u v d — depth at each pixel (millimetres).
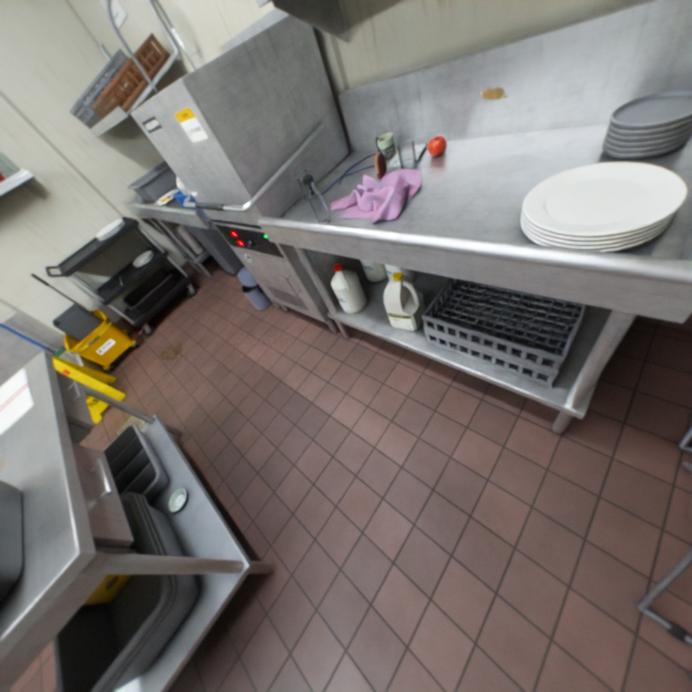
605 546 929
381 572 1097
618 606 848
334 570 1156
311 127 1309
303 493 1388
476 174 958
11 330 2427
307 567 1196
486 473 1166
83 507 697
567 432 1150
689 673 742
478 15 902
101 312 2720
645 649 788
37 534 657
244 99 1074
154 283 3095
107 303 2541
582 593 887
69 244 2593
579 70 824
